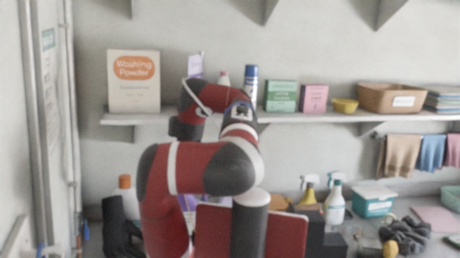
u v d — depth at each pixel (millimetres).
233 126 850
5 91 622
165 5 1571
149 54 1466
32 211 791
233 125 856
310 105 1674
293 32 1743
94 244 1555
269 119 1559
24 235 660
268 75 1768
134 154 1706
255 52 1722
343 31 1805
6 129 623
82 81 1569
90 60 1555
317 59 1810
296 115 1630
